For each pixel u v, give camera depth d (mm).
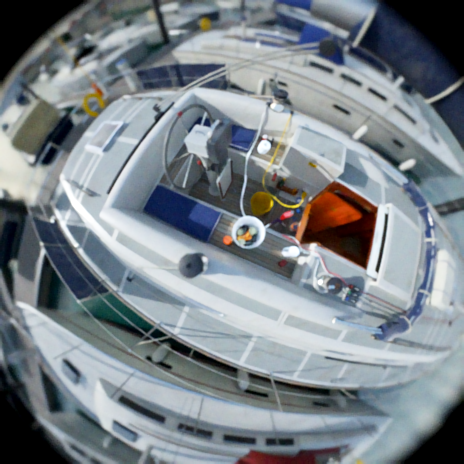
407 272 1018
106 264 1671
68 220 1767
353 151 1189
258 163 1573
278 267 1343
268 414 1444
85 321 2112
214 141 874
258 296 993
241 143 1464
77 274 1334
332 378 1430
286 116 1225
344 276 1127
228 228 1395
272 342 1541
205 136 955
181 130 1442
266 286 1002
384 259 1044
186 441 1034
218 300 1193
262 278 1041
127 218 1077
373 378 1375
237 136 1477
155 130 1200
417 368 1295
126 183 1144
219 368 2323
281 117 1250
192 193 1920
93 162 1364
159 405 1403
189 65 1557
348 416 1347
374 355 1087
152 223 1171
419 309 808
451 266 792
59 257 1265
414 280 1005
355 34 173
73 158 1412
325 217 2075
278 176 1644
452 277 787
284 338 1355
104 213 1085
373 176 1267
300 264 1248
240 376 1941
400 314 1061
